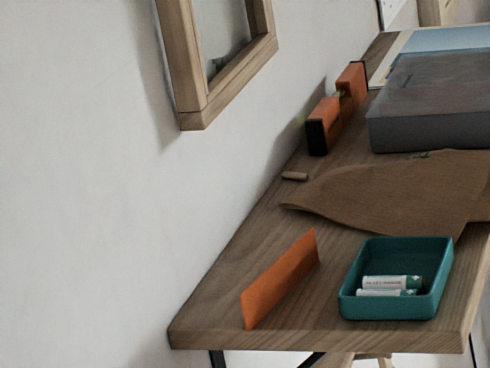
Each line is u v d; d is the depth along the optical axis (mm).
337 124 1292
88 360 835
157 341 942
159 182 956
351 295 942
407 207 1044
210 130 1062
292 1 1296
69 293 813
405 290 909
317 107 1275
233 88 1043
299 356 1276
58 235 801
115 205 882
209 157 1057
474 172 1019
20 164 759
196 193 1027
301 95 1315
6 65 748
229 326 942
